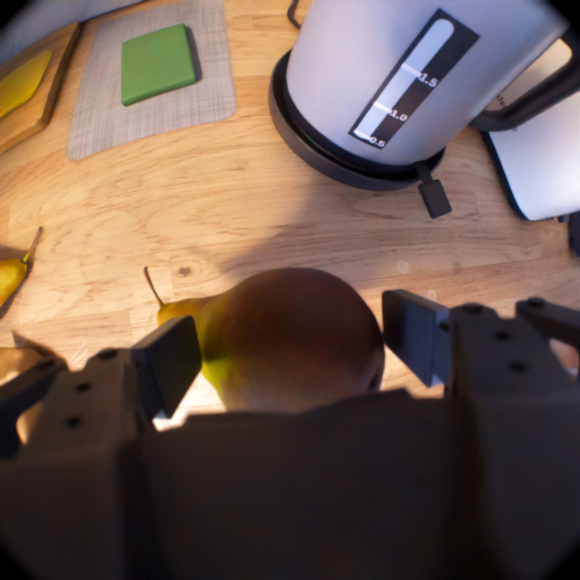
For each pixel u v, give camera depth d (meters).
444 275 0.230
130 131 0.183
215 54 0.192
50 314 0.175
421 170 0.182
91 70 0.170
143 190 0.189
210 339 0.094
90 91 0.172
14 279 0.151
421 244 0.226
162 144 0.190
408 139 0.148
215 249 0.199
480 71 0.077
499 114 0.154
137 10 0.173
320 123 0.167
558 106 0.121
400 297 0.080
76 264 0.180
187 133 0.193
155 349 0.064
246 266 0.202
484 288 0.240
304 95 0.156
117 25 0.169
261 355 0.073
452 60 0.077
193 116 0.192
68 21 0.142
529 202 0.215
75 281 0.180
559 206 0.180
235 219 0.201
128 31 0.173
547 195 0.186
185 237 0.195
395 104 0.120
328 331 0.073
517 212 0.242
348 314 0.078
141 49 0.168
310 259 0.210
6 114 0.137
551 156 0.158
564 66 0.067
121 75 0.167
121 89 0.169
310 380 0.069
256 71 0.201
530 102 0.117
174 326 0.078
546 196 0.188
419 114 0.122
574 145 0.125
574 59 0.052
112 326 0.186
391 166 0.187
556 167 0.158
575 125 0.113
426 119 0.125
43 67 0.138
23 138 0.157
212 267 0.199
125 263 0.188
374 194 0.218
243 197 0.201
